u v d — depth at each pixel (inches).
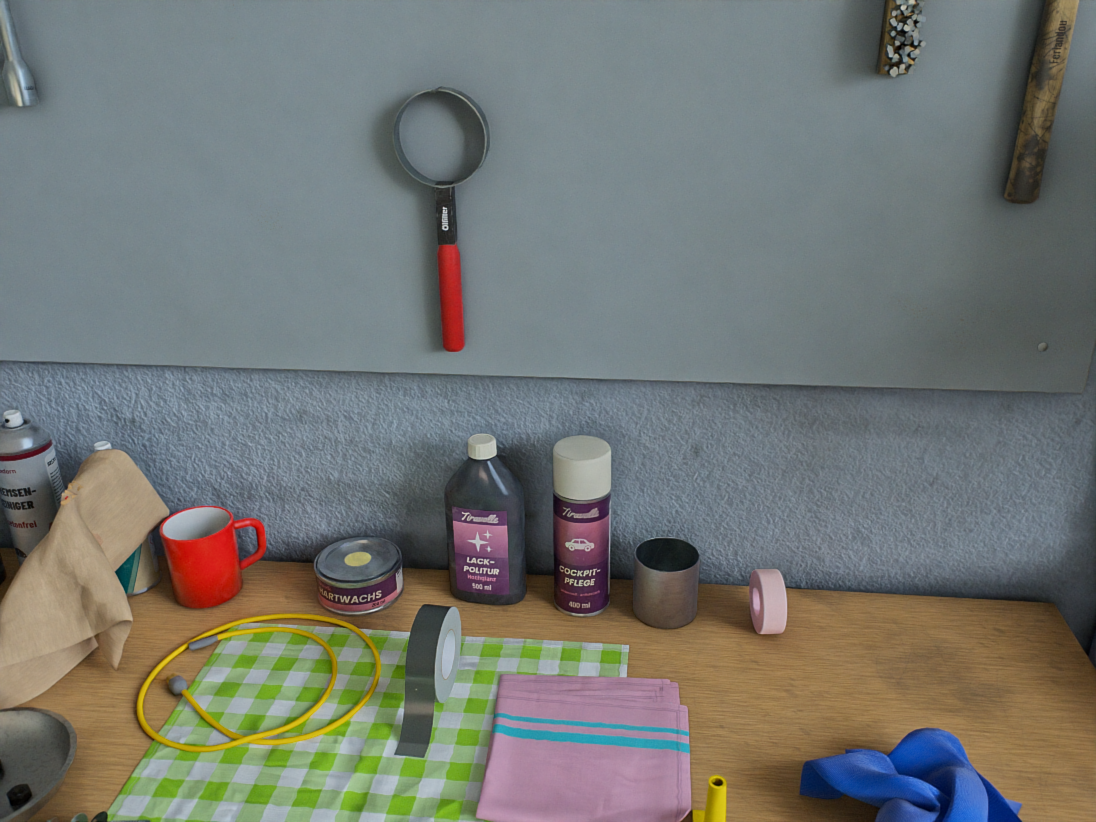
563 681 38.50
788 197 36.83
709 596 43.83
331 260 39.93
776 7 34.18
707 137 36.25
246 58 36.95
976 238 36.70
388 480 45.03
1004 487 41.82
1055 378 38.60
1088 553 42.67
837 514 43.25
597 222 38.04
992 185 35.85
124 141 38.83
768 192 36.84
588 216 37.98
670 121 36.16
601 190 37.51
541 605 43.36
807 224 37.17
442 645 36.43
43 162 39.58
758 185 36.77
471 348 40.87
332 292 40.52
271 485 45.83
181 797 33.47
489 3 35.17
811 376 39.70
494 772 33.83
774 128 35.86
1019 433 40.72
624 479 43.72
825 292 38.19
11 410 42.18
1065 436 40.55
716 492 43.47
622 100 36.04
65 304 42.14
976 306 37.76
